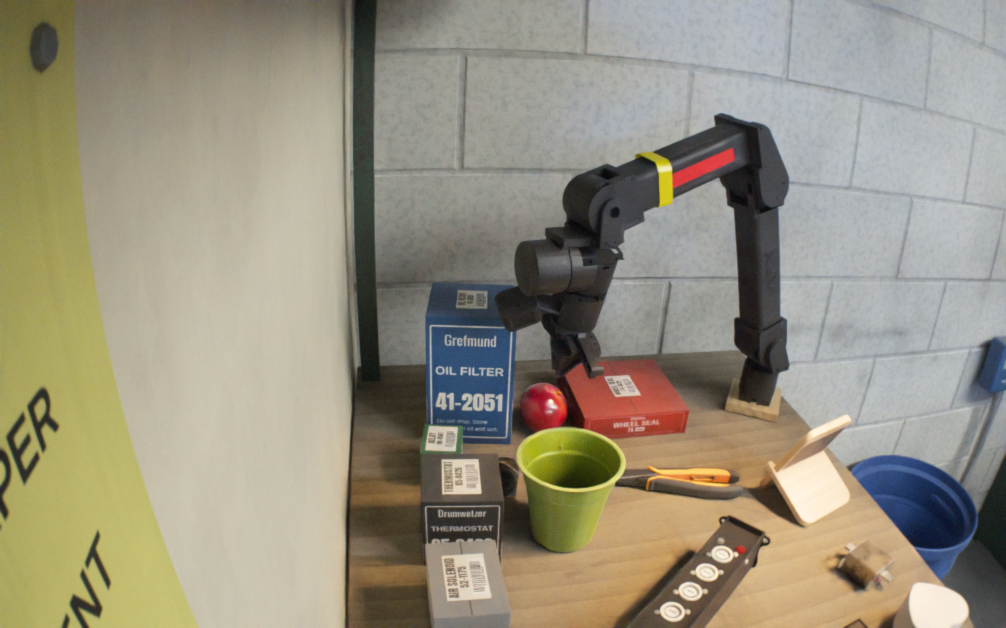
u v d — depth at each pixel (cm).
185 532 18.5
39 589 8.4
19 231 8.9
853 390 146.8
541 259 72.9
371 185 93.0
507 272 119.1
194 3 19.0
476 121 106.8
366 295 99.8
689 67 108.7
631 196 73.9
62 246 10.7
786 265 128.4
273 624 29.5
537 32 102.0
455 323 84.5
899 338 143.3
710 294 128.1
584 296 79.1
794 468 81.5
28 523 8.5
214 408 23.7
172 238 19.1
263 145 33.8
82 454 11.2
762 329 93.8
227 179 26.2
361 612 63.1
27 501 8.6
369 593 65.7
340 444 77.3
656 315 128.0
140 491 14.3
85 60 11.5
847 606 63.4
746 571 68.2
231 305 27.2
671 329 129.9
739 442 94.3
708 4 103.7
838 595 65.2
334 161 78.0
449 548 63.0
